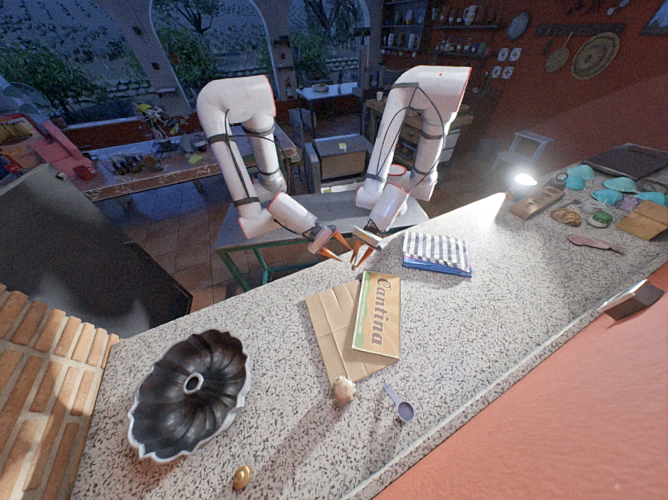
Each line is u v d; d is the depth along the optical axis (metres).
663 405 0.164
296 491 0.437
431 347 0.624
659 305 0.379
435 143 0.787
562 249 0.875
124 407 0.543
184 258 2.109
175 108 3.944
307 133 4.484
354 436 0.494
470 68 0.609
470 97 3.090
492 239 0.925
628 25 2.001
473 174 3.113
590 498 0.132
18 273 0.592
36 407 0.442
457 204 2.614
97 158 2.045
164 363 0.543
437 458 0.374
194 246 2.222
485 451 0.282
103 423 0.522
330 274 0.817
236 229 1.078
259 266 2.013
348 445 0.483
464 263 0.817
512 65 2.867
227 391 0.549
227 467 0.464
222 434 0.502
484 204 1.102
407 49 4.017
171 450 0.447
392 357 0.602
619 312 0.451
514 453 0.234
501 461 0.235
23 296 0.488
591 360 0.342
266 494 0.436
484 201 1.120
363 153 2.158
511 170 3.166
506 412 0.369
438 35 3.619
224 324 0.689
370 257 0.871
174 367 0.567
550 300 0.718
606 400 0.217
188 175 1.851
